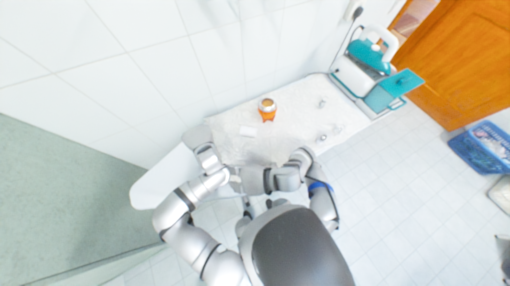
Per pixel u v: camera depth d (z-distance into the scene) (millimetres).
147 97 624
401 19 2797
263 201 1420
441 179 1546
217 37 570
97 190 611
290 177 335
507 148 1526
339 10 751
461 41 1424
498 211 1429
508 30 1210
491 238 1333
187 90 691
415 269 1228
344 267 169
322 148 677
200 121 909
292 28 701
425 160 1631
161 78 590
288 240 177
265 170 363
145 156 918
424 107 1874
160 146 912
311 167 472
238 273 307
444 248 1293
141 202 568
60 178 505
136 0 396
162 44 502
